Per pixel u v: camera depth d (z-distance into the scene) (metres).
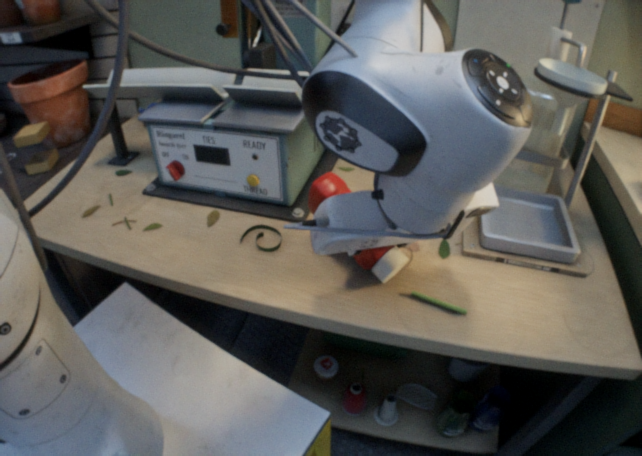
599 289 0.539
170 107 0.643
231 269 0.564
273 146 0.596
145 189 0.709
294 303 0.519
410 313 0.510
